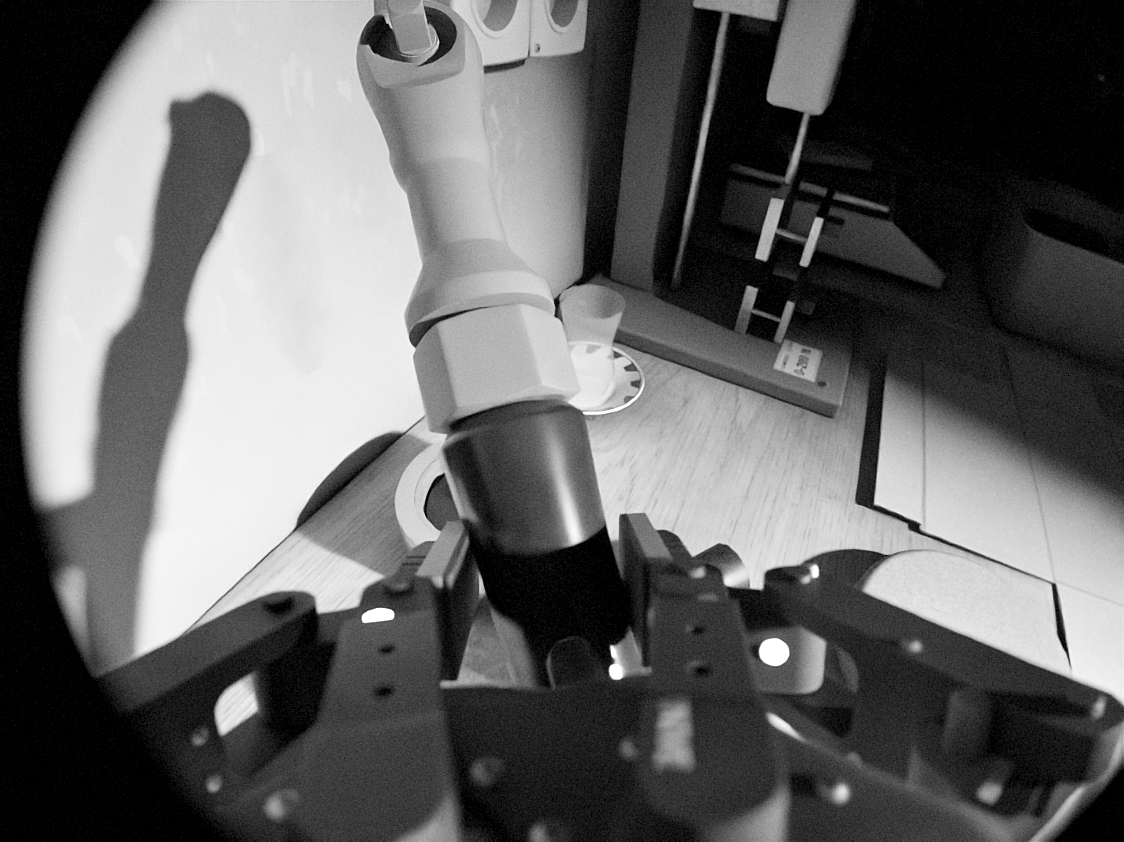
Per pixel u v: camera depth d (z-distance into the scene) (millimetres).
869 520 407
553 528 118
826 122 1174
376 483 377
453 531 123
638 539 118
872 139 1380
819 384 505
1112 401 594
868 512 414
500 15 287
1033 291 650
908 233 733
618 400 466
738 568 310
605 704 61
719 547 322
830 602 85
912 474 443
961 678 62
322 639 80
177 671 59
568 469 123
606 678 68
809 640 89
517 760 52
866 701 74
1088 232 790
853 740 76
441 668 94
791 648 89
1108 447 516
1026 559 388
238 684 258
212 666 62
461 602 109
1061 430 529
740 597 98
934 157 1523
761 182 775
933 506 419
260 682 76
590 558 120
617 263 600
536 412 123
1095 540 411
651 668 59
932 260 724
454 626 100
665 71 469
